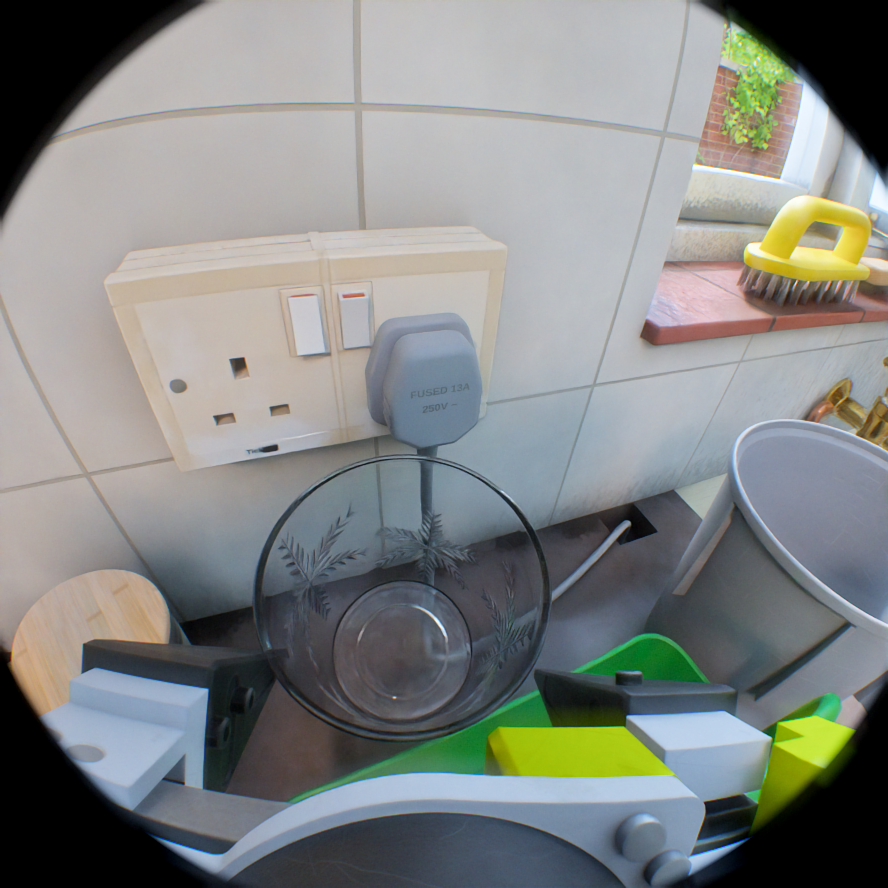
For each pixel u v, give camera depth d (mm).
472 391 175
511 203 197
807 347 368
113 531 228
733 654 211
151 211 148
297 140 152
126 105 123
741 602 200
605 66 170
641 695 79
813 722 70
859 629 151
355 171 166
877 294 396
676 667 224
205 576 276
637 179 210
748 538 193
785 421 246
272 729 250
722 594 213
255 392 172
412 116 160
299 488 258
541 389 279
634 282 251
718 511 225
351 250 156
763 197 415
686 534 392
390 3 132
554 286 234
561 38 157
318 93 144
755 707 213
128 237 150
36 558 218
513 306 232
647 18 159
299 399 181
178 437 171
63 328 159
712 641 223
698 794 64
